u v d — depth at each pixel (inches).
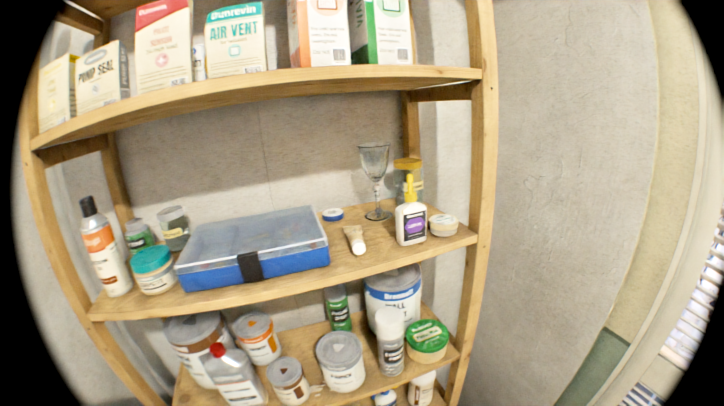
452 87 20.62
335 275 16.76
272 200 27.16
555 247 24.16
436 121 31.42
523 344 29.25
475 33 16.22
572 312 22.05
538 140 24.47
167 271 14.82
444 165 33.52
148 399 13.61
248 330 24.07
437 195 34.36
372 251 19.37
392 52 15.26
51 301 11.57
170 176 22.45
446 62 29.79
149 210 22.27
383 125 29.19
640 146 14.19
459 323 24.73
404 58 15.67
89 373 13.05
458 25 28.98
